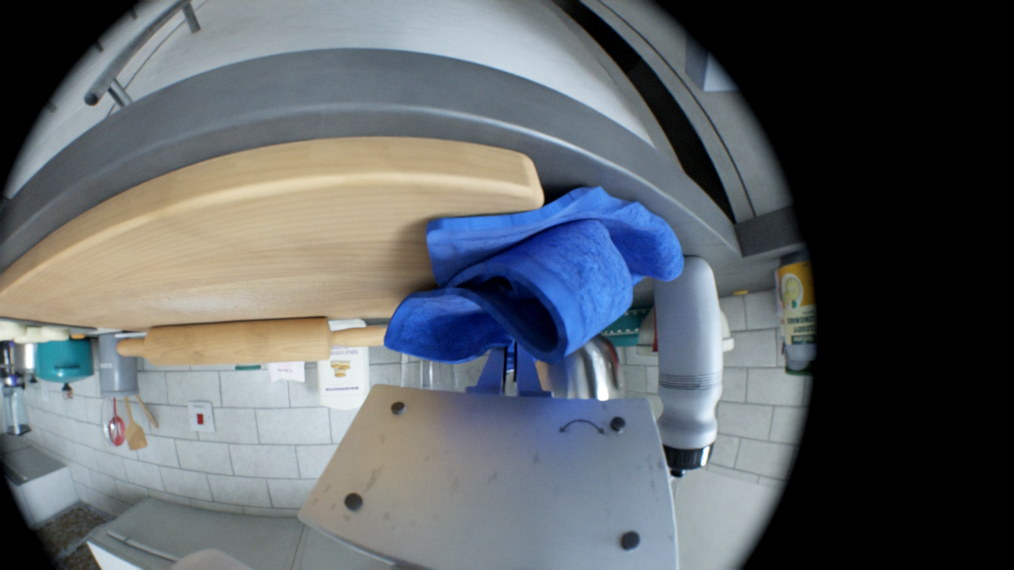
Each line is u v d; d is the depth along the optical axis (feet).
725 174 0.350
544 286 0.238
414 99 0.173
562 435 0.249
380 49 0.176
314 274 0.458
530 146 0.211
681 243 0.381
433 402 0.346
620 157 0.215
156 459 1.747
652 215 0.264
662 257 0.302
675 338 0.482
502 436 0.274
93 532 1.032
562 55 0.430
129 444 1.276
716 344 0.374
